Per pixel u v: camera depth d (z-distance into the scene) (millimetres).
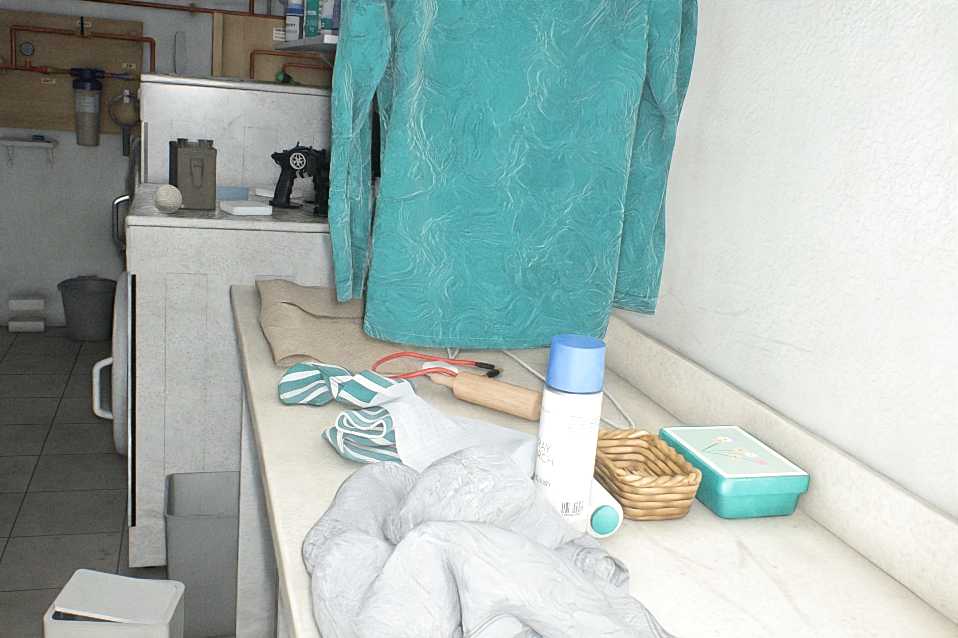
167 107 2960
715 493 1081
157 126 2966
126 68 4607
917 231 972
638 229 1359
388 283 1275
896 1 1005
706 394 1331
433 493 796
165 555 2577
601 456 1092
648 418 1404
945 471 932
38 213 4674
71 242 4750
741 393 1256
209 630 2327
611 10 1291
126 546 2727
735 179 1297
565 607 703
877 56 1032
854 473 1035
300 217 2552
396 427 1143
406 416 1170
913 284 976
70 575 2550
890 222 1010
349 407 1339
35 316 4788
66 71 4476
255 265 2452
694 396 1362
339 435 1134
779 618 881
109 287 4787
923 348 962
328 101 3094
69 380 4053
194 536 2248
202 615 2311
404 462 1139
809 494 1109
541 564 747
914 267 975
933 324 950
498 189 1302
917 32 975
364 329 1296
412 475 919
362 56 1199
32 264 4724
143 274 2379
